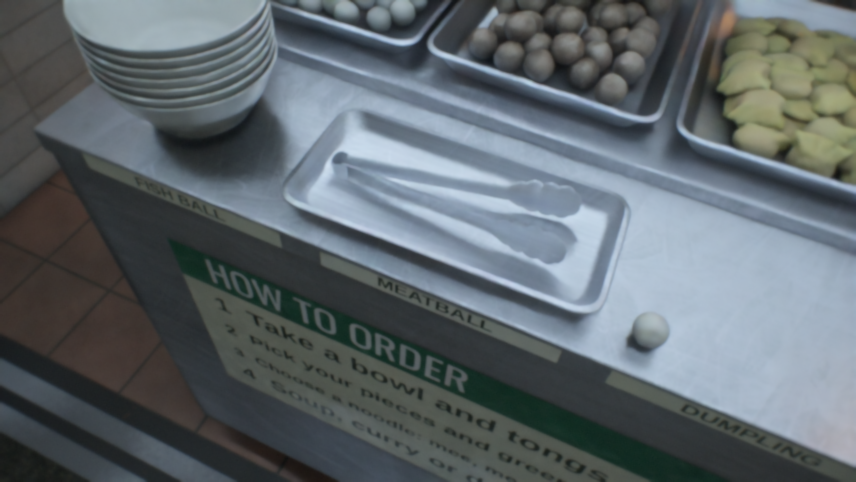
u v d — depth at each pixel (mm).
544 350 508
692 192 602
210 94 536
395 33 717
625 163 611
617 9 689
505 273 532
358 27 720
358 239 549
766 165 581
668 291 533
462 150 604
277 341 758
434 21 683
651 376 482
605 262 529
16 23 1458
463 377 618
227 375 946
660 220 584
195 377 1029
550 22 709
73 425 1287
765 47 687
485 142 637
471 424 692
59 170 1725
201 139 616
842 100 623
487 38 670
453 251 543
